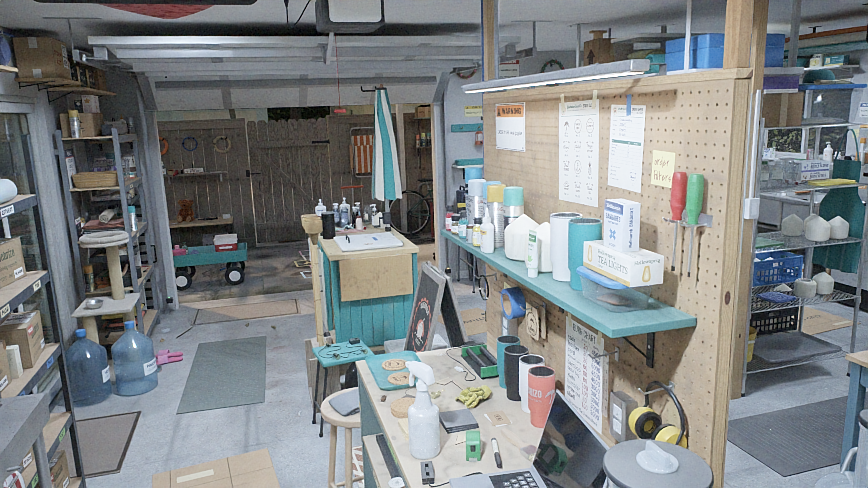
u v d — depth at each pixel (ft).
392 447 5.888
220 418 12.766
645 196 4.710
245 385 14.258
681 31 17.408
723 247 3.966
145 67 14.437
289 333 17.629
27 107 13.901
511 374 6.602
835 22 16.543
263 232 29.640
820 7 13.720
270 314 19.326
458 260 22.261
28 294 8.625
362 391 7.888
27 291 8.598
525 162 6.728
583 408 5.946
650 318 4.269
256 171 28.921
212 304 20.637
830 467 10.354
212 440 11.903
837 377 13.677
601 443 4.408
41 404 7.118
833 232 13.202
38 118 14.482
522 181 6.847
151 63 14.425
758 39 11.377
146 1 5.981
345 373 14.775
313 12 12.085
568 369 6.173
